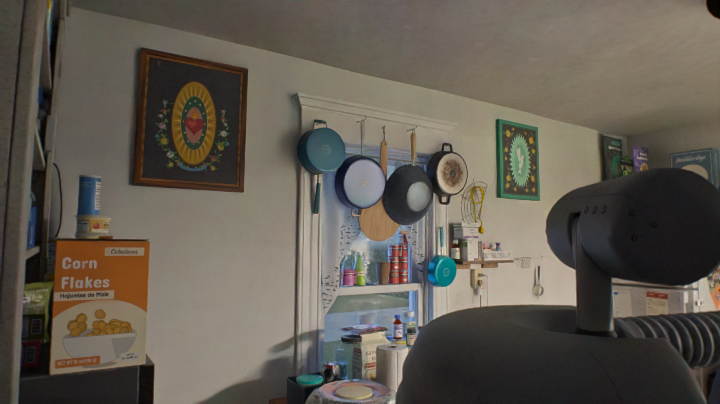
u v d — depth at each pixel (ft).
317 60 8.037
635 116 11.350
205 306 6.809
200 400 6.665
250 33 6.994
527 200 10.940
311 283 7.701
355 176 7.973
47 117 5.209
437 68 8.340
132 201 6.384
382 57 7.850
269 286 7.365
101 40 6.311
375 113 8.535
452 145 9.750
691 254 1.403
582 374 1.157
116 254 3.630
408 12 6.280
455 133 9.824
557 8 6.036
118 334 3.594
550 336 1.432
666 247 1.407
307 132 7.695
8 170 1.978
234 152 7.169
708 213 1.413
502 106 10.708
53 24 5.873
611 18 6.247
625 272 1.502
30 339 3.580
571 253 1.820
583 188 1.864
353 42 7.285
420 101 9.362
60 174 5.939
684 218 1.413
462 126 9.953
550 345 1.325
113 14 6.387
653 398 1.063
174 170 6.670
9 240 1.951
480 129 10.249
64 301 3.410
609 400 1.088
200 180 6.859
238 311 7.068
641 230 1.414
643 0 5.754
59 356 3.364
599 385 1.120
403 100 9.126
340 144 7.776
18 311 2.027
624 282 10.917
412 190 8.514
